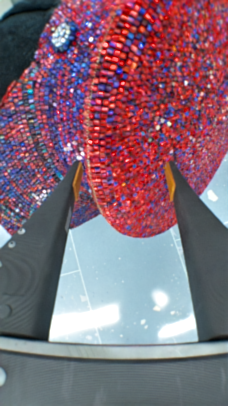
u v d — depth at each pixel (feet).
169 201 0.570
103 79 0.272
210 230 0.301
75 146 0.440
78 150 0.441
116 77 0.272
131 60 0.276
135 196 0.426
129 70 0.275
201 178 0.700
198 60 0.360
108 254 1.013
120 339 0.903
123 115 0.310
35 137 0.464
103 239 1.034
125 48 0.259
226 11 0.358
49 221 0.316
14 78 0.800
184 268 0.973
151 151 0.398
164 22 0.268
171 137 0.419
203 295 0.237
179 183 0.386
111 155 0.333
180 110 0.396
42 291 0.239
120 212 0.433
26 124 0.443
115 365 0.168
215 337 0.203
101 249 1.022
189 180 0.602
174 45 0.314
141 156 0.388
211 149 0.581
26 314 0.214
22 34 0.806
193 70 0.370
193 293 0.267
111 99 0.285
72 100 0.387
